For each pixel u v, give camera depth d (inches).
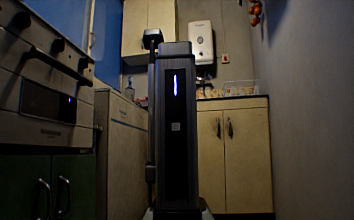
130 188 50.33
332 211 29.30
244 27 88.25
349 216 25.22
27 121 21.34
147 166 45.18
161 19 84.89
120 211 43.87
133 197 51.95
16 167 19.30
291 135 46.13
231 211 60.53
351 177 24.94
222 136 64.49
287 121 48.50
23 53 21.04
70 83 29.32
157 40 52.38
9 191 18.31
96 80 69.32
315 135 34.76
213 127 65.47
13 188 18.78
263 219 60.40
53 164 24.67
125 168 48.01
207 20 84.37
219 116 65.60
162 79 44.22
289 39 44.82
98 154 40.61
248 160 61.79
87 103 33.83
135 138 55.68
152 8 86.57
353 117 24.45
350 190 25.12
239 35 88.18
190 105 42.92
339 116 27.50
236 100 65.25
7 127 18.83
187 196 40.10
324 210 31.64
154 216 40.35
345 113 26.09
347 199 25.72
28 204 20.42
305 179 38.92
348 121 25.49
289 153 47.54
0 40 18.28
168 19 84.24
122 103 48.08
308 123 37.41
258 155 61.40
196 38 83.89
